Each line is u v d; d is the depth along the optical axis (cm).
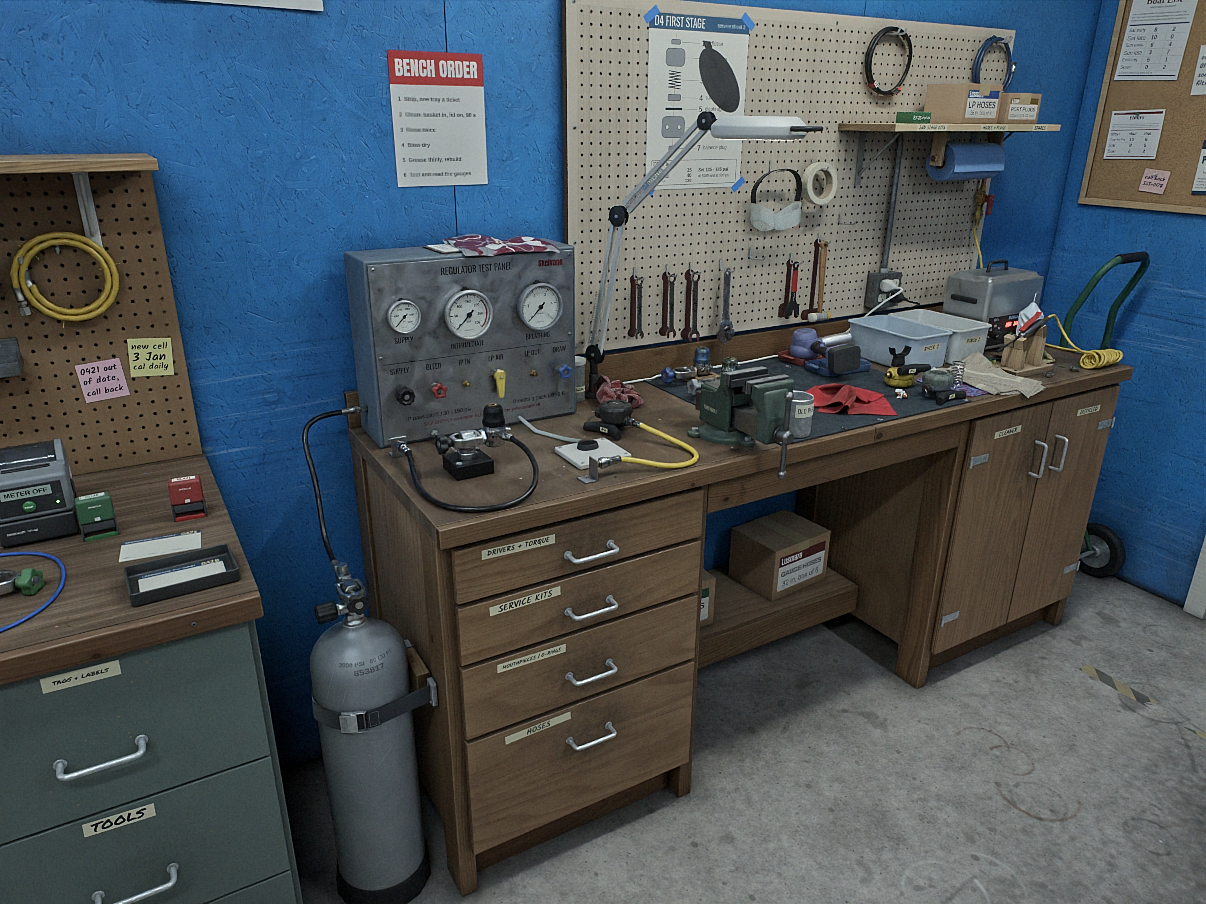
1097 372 242.7
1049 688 251.4
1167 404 285.5
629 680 184.2
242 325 176.9
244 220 170.7
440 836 197.9
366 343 176.2
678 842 196.8
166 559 132.7
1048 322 316.6
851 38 229.9
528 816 181.9
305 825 200.6
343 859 176.3
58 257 154.6
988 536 239.6
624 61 198.6
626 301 220.3
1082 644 272.6
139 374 167.5
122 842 129.8
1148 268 282.9
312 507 197.5
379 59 173.8
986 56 258.0
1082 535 267.6
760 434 176.8
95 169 136.0
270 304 178.4
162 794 130.6
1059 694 248.8
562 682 174.4
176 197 163.4
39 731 118.2
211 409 179.1
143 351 166.5
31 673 113.7
